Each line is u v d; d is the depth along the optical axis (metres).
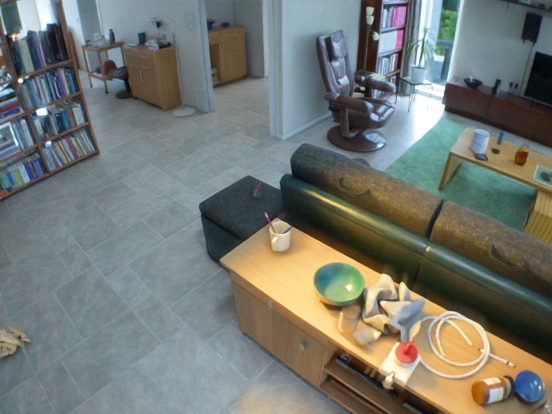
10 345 1.564
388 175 1.327
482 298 1.071
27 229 2.440
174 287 2.024
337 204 1.357
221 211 1.905
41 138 2.860
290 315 1.283
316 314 1.153
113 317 1.831
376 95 4.293
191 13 3.531
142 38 4.259
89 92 5.138
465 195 2.709
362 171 1.346
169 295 1.974
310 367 1.392
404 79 4.069
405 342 1.032
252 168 3.095
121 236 2.387
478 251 1.073
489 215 2.494
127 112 4.299
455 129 3.757
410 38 4.254
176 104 4.359
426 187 2.806
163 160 3.247
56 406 1.372
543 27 3.187
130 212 2.610
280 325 1.383
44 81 2.676
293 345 1.395
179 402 1.453
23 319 1.767
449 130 3.723
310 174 1.457
